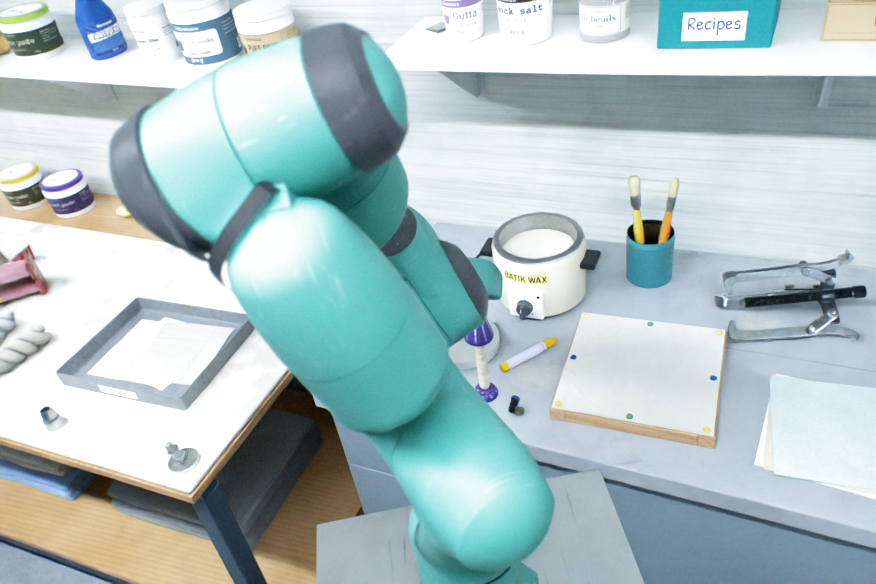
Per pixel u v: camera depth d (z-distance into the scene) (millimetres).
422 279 839
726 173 1342
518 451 625
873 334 1221
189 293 1673
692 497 1060
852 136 1222
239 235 493
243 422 1330
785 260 1400
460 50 1224
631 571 926
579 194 1491
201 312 1576
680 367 1188
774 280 1357
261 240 484
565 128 1415
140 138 513
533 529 598
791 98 1222
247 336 1512
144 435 1340
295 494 1990
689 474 1060
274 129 485
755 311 1301
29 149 2152
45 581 2169
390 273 532
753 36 1042
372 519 1039
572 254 1294
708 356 1198
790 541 1063
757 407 1136
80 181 2021
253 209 494
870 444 1052
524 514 590
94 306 1687
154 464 1281
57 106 1986
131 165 510
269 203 501
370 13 1436
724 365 1212
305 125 484
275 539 1889
